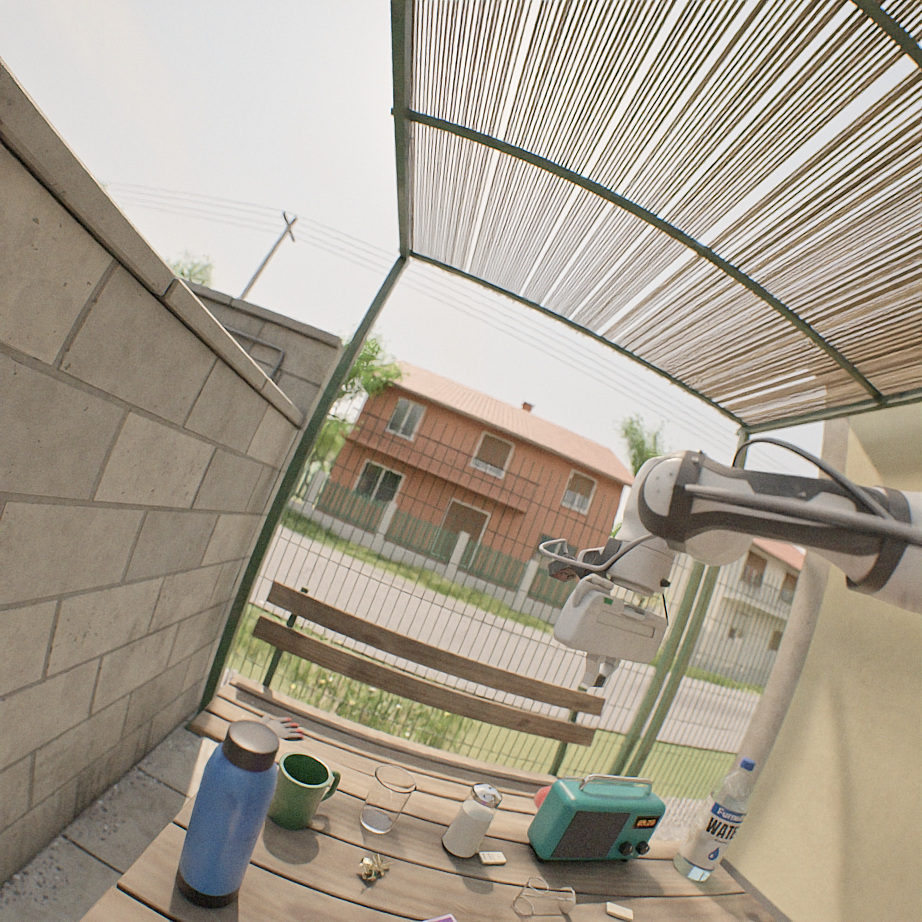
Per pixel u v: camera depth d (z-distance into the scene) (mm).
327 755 1047
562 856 513
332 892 346
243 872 280
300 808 434
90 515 592
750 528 301
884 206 528
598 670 460
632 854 545
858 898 480
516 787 1238
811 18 302
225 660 1400
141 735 985
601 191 967
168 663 1093
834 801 755
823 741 918
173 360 687
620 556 453
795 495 276
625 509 514
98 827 658
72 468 514
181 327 667
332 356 1686
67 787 599
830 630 1108
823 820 749
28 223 279
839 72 355
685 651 1638
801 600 1302
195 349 743
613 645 457
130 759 928
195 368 772
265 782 295
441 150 1065
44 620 510
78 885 463
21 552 436
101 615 689
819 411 1348
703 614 1667
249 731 317
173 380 713
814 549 262
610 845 534
